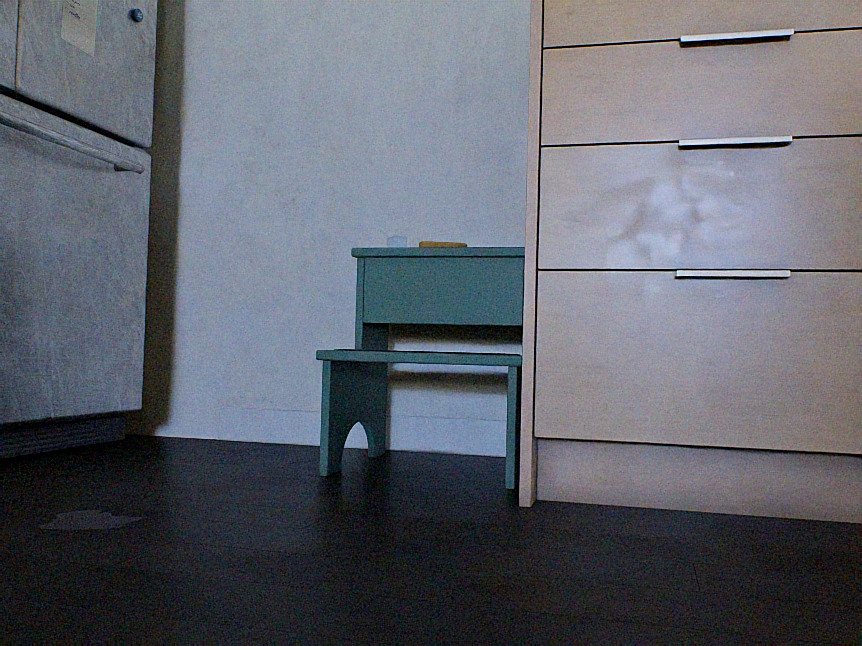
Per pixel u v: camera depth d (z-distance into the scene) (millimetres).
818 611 819
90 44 1773
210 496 1342
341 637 708
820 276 1230
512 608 801
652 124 1299
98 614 751
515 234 1964
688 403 1270
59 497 1299
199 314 2165
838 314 1222
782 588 897
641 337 1291
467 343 1983
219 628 722
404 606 798
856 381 1213
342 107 2087
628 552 1041
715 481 1322
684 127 1287
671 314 1281
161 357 2188
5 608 760
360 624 743
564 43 1339
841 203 1227
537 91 1347
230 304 2144
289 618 754
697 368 1269
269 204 2127
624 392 1294
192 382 2162
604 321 1306
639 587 886
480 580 896
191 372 2164
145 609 768
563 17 1341
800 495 1290
